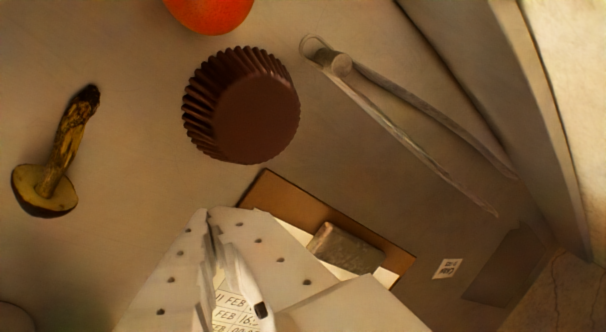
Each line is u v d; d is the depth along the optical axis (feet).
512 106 0.825
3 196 0.514
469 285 1.666
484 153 1.064
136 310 0.227
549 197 1.367
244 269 0.285
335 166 0.856
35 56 0.457
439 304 1.574
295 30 0.653
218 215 0.336
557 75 0.681
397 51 0.792
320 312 0.184
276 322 0.220
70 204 0.508
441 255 1.344
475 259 1.550
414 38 0.799
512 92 0.753
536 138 0.898
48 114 0.503
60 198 0.510
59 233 0.594
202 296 0.252
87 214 0.609
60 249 0.607
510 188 1.415
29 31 0.438
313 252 0.879
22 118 0.484
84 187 0.586
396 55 0.796
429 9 0.661
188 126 0.617
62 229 0.594
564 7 0.489
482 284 1.767
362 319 0.179
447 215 1.226
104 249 0.656
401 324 0.175
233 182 0.738
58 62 0.479
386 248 1.098
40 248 0.585
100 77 0.523
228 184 0.734
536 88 0.685
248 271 0.269
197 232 0.313
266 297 0.235
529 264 2.116
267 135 0.621
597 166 0.929
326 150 0.821
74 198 0.528
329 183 0.871
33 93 0.478
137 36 0.524
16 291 0.591
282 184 0.786
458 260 1.446
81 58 0.495
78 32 0.475
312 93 0.735
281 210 0.818
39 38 0.449
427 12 0.679
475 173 1.201
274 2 0.609
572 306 2.413
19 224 0.547
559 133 0.849
